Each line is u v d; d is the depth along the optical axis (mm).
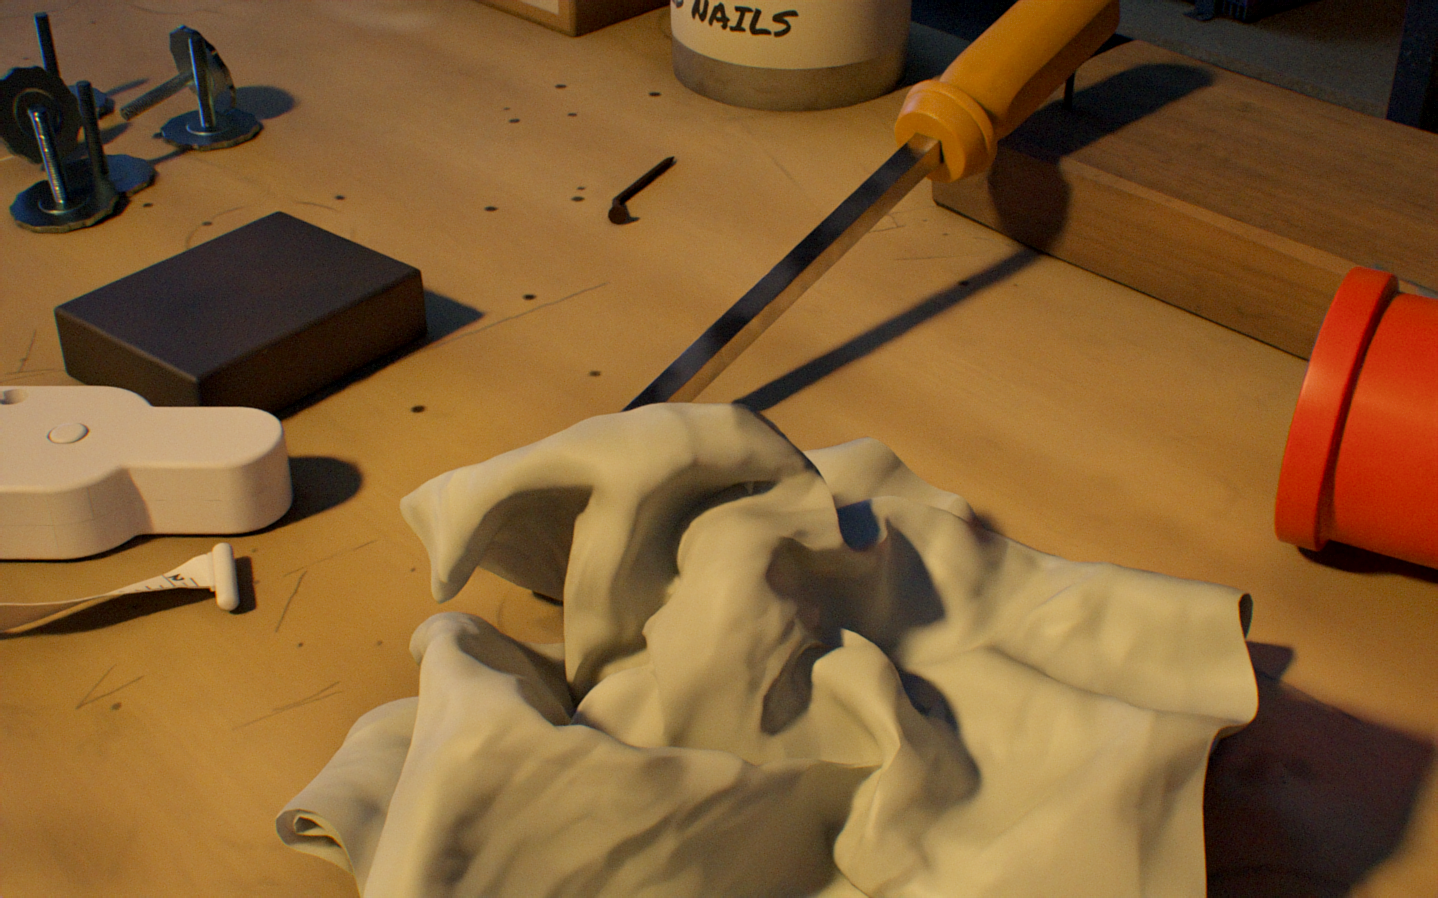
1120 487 553
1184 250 629
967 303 646
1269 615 502
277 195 717
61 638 494
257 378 574
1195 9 2531
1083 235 658
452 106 789
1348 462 481
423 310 620
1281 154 657
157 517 526
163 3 892
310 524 537
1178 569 519
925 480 556
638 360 614
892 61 795
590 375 605
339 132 767
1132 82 711
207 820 438
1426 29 2156
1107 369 609
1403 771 452
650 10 881
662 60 832
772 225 696
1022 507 544
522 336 627
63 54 838
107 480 514
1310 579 515
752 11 764
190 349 570
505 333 629
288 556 524
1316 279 597
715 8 771
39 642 493
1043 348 621
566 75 817
